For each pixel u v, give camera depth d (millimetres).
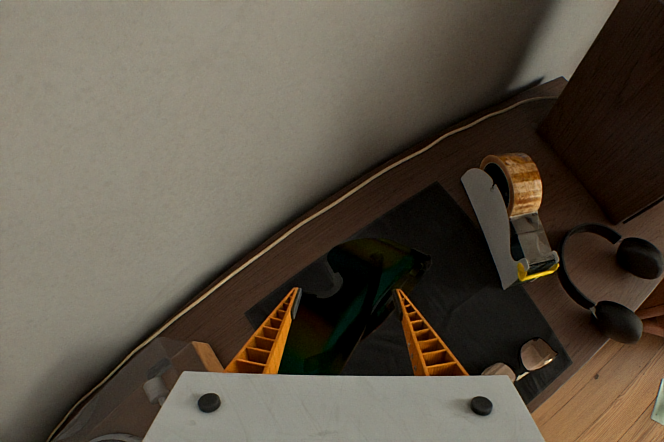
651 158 299
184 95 208
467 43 323
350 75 296
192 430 70
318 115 331
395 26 253
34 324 284
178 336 469
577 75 312
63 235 234
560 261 422
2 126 114
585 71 296
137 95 179
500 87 472
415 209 464
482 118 469
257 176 368
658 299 682
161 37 148
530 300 443
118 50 136
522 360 411
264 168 363
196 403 78
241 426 72
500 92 489
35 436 468
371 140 440
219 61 198
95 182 218
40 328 297
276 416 76
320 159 414
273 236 474
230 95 238
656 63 199
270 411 77
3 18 62
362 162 483
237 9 162
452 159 470
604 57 255
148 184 266
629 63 231
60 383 417
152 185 271
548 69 477
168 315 511
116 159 216
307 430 73
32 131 136
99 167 209
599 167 396
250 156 329
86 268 292
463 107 482
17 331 267
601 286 438
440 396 83
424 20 258
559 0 279
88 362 438
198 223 372
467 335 444
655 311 710
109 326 410
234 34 182
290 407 79
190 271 451
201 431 70
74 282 292
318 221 472
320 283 462
